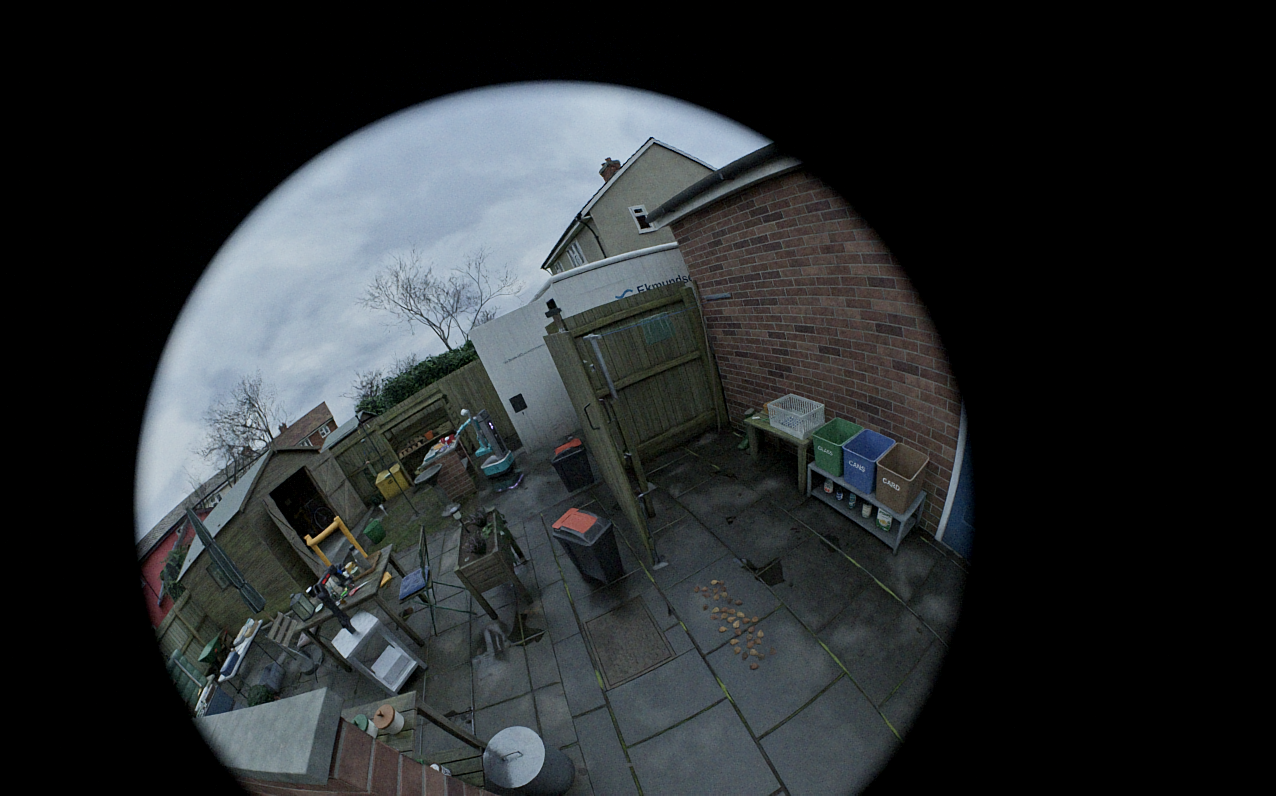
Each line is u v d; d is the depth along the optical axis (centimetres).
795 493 226.8
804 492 220.0
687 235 232.6
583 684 182.5
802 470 210.6
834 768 76.0
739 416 331.0
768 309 203.5
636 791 115.7
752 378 275.5
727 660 154.3
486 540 261.3
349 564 274.5
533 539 338.5
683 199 178.9
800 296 163.7
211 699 167.8
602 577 242.0
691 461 334.1
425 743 178.1
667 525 270.9
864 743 74.9
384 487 713.6
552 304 471.0
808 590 159.3
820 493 205.3
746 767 101.9
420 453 744.1
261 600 258.8
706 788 102.7
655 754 128.9
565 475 374.9
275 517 414.5
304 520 709.9
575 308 312.9
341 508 659.5
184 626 361.0
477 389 628.9
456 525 444.3
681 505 284.1
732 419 348.4
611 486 313.8
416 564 400.5
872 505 167.4
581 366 160.6
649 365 327.4
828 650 124.1
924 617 94.5
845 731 86.4
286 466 518.9
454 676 224.4
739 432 339.1
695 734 128.8
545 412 364.8
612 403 236.9
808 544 184.4
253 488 408.7
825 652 124.5
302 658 320.1
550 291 313.8
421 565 240.1
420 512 553.3
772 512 224.7
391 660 226.8
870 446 161.9
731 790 96.1
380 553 281.3
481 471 590.0
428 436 683.7
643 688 164.3
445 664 238.3
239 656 233.9
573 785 129.5
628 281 306.9
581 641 211.2
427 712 120.6
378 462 746.6
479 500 482.5
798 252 138.7
